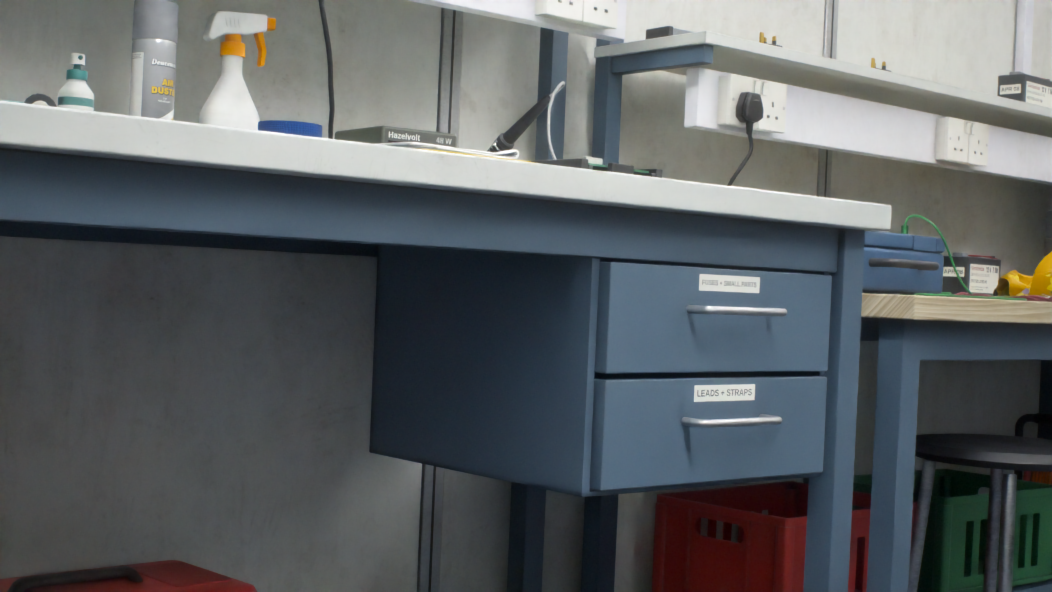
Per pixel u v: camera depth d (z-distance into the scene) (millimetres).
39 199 1174
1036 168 3026
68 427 1912
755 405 1756
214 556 2061
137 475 1979
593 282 1593
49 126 1139
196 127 1223
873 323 2961
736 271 1724
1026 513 2810
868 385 3066
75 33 1898
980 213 3327
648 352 1631
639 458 1628
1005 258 3404
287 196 1327
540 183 1478
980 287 2983
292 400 2137
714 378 1708
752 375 1950
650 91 2604
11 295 1855
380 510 2248
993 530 2467
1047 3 3491
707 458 1702
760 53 2357
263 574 2115
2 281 1847
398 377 1876
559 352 1629
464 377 1766
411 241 1420
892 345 2000
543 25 2131
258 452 2102
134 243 1911
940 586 2643
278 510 2128
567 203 1554
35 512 1886
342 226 1367
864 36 3014
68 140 1149
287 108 2113
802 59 2427
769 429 1775
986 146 2843
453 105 2308
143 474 1985
